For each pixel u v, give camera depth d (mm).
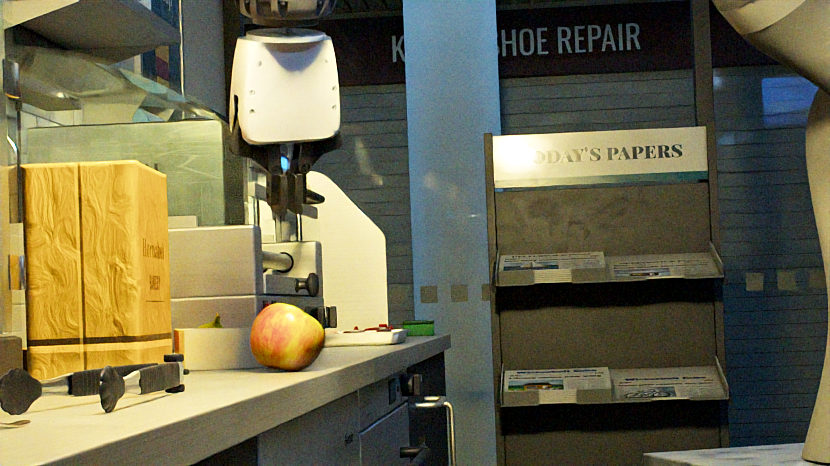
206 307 1956
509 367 4579
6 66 1274
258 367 1736
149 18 2869
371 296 3079
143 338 1345
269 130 1514
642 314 4552
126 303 1337
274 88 1504
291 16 1474
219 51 4658
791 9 1624
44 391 1070
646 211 4560
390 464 2229
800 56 1649
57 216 1341
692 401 4532
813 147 1757
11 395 1024
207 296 1957
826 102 1732
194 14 4340
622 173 4570
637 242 4560
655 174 4562
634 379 4411
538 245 4583
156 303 1420
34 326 1337
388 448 2211
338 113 1541
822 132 1734
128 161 1341
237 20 4725
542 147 4591
